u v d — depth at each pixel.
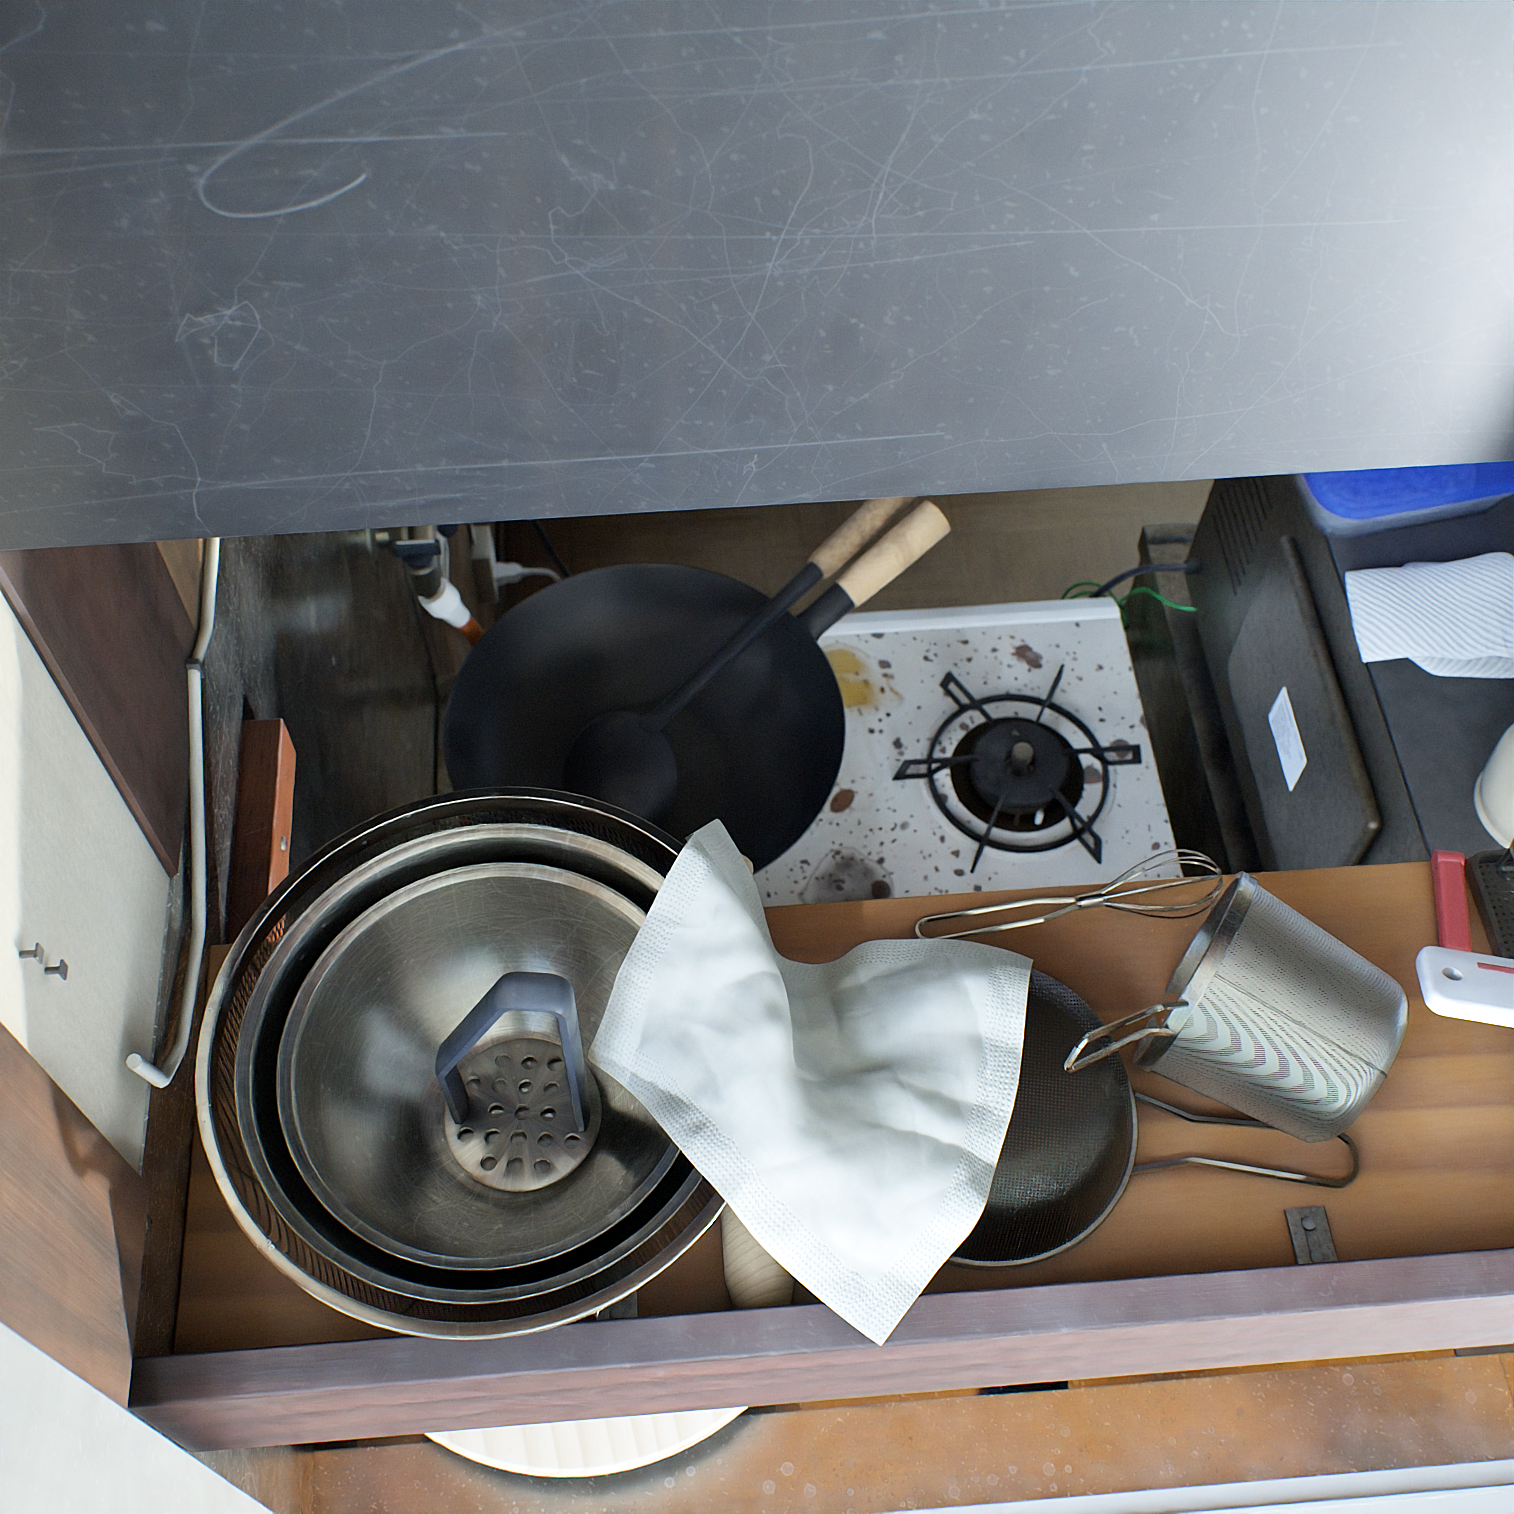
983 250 0.533
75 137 0.473
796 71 0.473
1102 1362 0.792
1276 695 1.425
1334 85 0.491
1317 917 0.904
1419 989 0.882
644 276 0.531
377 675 1.487
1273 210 0.529
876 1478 1.052
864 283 0.541
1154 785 1.590
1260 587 1.446
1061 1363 0.787
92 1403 0.624
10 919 0.630
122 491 0.594
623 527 2.842
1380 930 0.900
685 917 0.777
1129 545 2.826
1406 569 1.293
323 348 0.546
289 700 1.125
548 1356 0.728
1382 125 0.505
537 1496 1.046
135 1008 0.769
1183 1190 0.827
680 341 0.555
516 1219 0.788
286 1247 0.811
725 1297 0.800
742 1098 0.726
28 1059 0.622
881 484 0.623
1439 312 0.571
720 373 0.569
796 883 1.536
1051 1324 0.736
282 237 0.508
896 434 0.601
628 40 0.461
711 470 0.609
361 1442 1.189
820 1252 0.726
